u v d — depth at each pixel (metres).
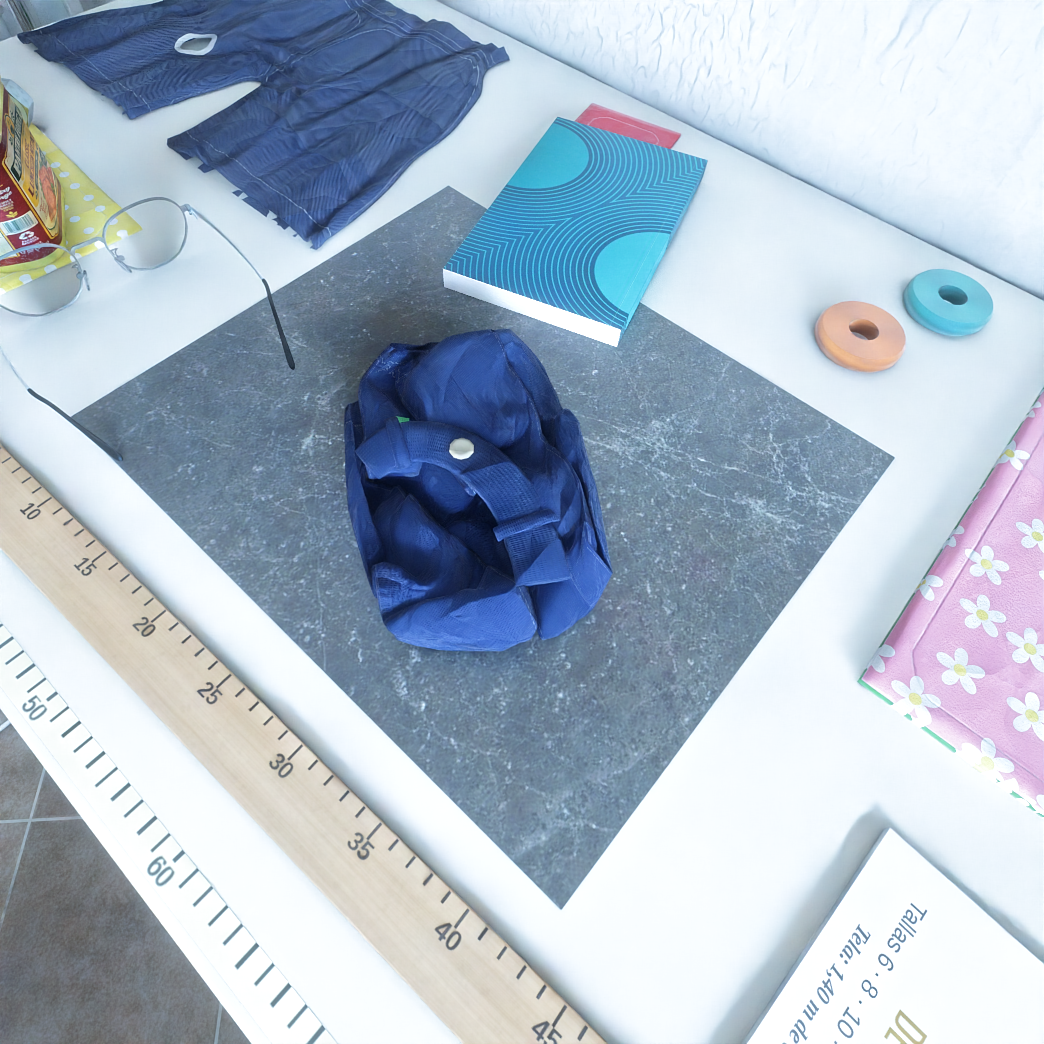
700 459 0.395
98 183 0.503
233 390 0.407
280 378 0.414
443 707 0.316
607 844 0.289
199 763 0.300
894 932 0.273
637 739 0.312
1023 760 0.308
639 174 0.507
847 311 0.448
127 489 0.370
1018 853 0.295
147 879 0.276
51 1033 0.877
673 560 0.361
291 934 0.269
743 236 0.503
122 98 0.547
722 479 0.389
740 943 0.274
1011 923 0.281
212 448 0.385
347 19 0.630
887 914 0.277
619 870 0.285
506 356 0.395
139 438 0.387
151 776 0.296
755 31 0.507
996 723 0.316
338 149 0.526
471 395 0.379
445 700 0.318
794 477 0.392
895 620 0.349
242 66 0.581
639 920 0.276
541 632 0.327
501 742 0.309
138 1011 0.892
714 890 0.283
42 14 1.369
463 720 0.313
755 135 0.557
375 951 0.267
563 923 0.275
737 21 0.511
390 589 0.313
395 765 0.303
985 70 0.432
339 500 0.371
